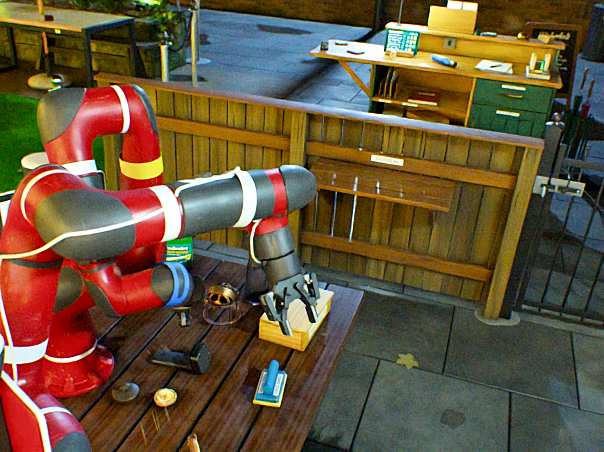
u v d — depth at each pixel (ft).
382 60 14.434
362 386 8.947
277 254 3.996
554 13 33.810
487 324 10.514
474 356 9.721
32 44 24.336
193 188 3.136
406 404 8.676
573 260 12.724
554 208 15.002
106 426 4.780
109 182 11.916
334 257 11.366
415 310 10.757
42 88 21.149
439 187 9.590
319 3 37.495
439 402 8.753
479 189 9.942
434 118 15.392
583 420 8.608
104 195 2.876
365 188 9.376
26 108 19.341
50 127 4.010
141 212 2.925
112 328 5.894
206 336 5.846
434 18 15.226
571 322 10.721
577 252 13.048
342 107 21.593
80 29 18.914
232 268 6.963
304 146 10.332
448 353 9.747
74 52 23.127
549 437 8.282
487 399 8.869
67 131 4.032
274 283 4.063
